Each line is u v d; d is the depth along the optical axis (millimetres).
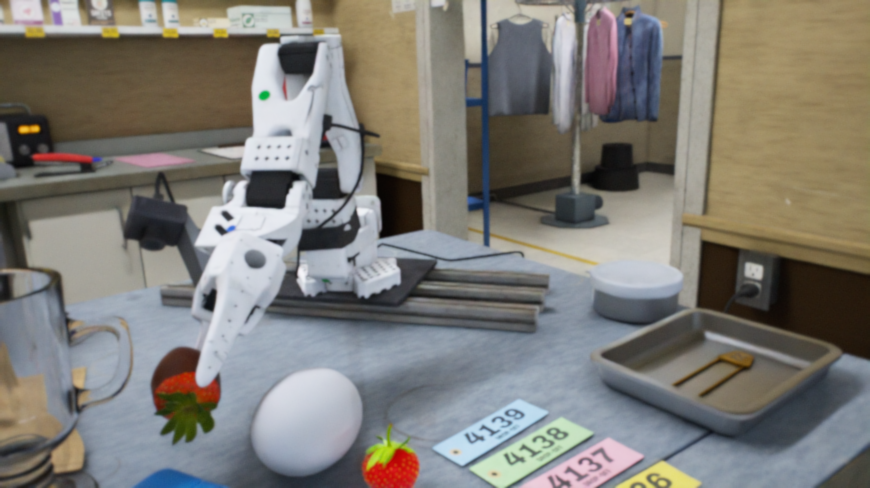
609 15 4013
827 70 1220
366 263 710
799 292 1334
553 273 798
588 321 649
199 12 2322
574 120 4738
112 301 752
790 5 1251
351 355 591
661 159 6784
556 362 564
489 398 507
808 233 1293
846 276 1258
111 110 2217
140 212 455
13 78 2042
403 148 2386
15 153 1963
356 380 544
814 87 1243
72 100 2145
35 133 1984
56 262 1805
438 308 646
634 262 699
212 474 425
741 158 1379
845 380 519
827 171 1251
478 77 5391
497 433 459
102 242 1864
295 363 579
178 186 1957
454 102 2236
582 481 404
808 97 1254
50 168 1982
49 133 2013
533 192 6014
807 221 1296
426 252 905
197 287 453
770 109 1314
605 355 526
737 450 432
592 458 426
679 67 6439
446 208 2303
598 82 4251
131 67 2228
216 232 471
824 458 421
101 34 2021
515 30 4530
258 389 534
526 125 5810
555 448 438
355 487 406
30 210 1746
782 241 1326
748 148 1364
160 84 2291
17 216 1771
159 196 489
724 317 585
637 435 452
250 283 421
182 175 1932
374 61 2436
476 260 861
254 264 449
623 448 435
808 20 1231
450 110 2232
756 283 1351
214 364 400
